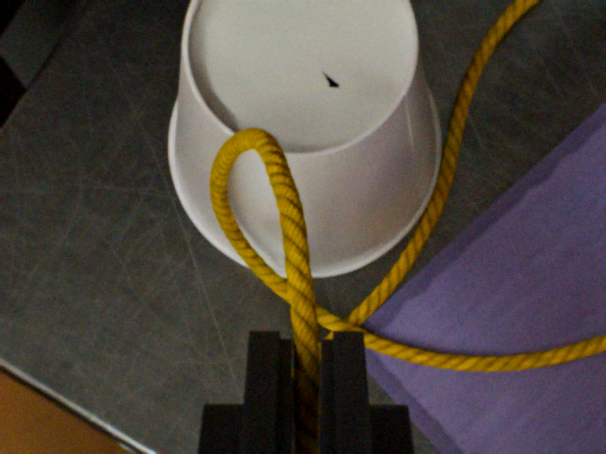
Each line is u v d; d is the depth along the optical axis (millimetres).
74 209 375
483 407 360
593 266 365
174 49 383
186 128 319
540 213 371
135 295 370
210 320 368
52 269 372
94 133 379
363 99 294
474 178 374
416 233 368
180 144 343
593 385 357
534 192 372
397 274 365
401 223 363
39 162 378
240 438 182
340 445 180
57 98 381
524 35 382
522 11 380
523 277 367
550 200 372
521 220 371
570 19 383
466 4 384
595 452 354
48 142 379
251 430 183
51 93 382
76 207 375
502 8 384
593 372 358
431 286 368
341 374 197
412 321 366
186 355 366
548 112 378
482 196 373
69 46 384
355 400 190
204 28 298
